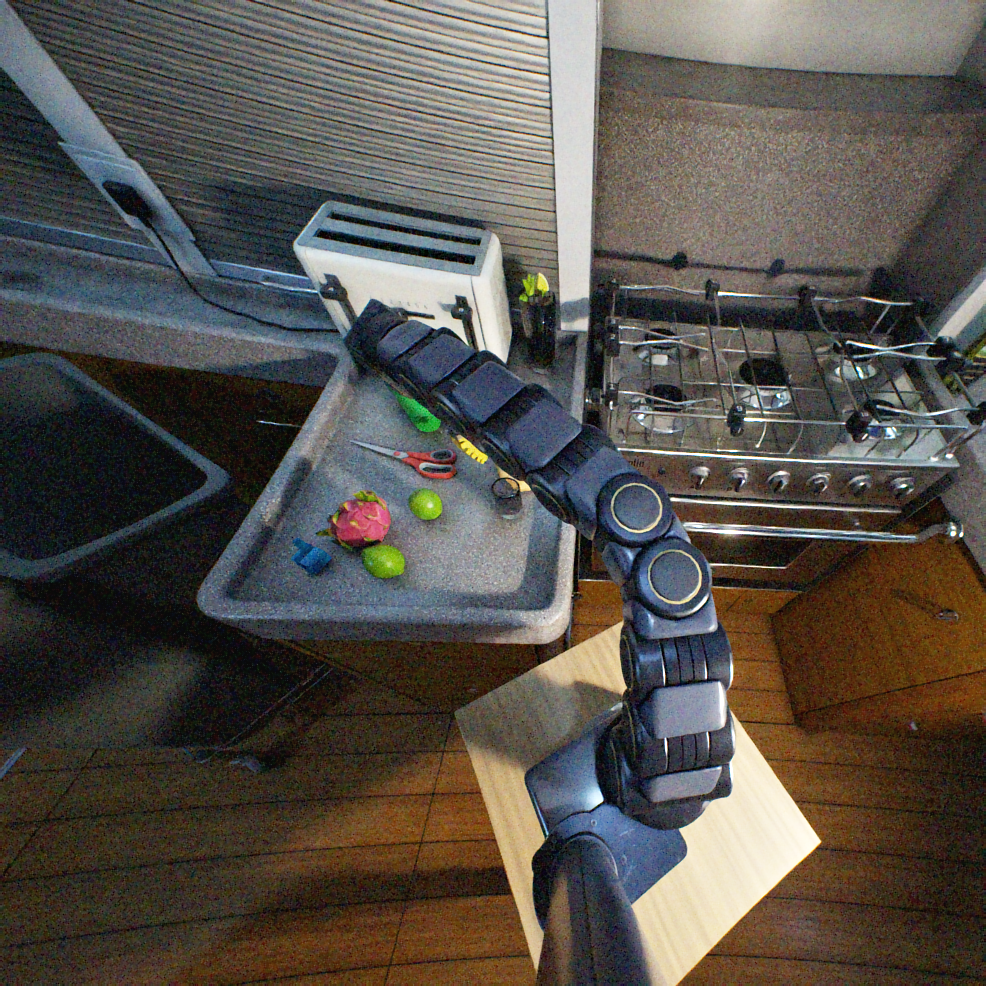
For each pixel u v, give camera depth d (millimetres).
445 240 757
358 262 700
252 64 688
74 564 666
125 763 1271
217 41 676
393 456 757
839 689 1235
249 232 864
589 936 145
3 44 703
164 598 810
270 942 1103
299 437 729
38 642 712
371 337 358
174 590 811
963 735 1257
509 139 726
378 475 740
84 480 988
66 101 740
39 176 831
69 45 700
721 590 1422
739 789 568
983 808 1398
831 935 1195
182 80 711
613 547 268
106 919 1117
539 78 673
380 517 610
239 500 828
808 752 1423
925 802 1386
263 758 1244
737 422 724
